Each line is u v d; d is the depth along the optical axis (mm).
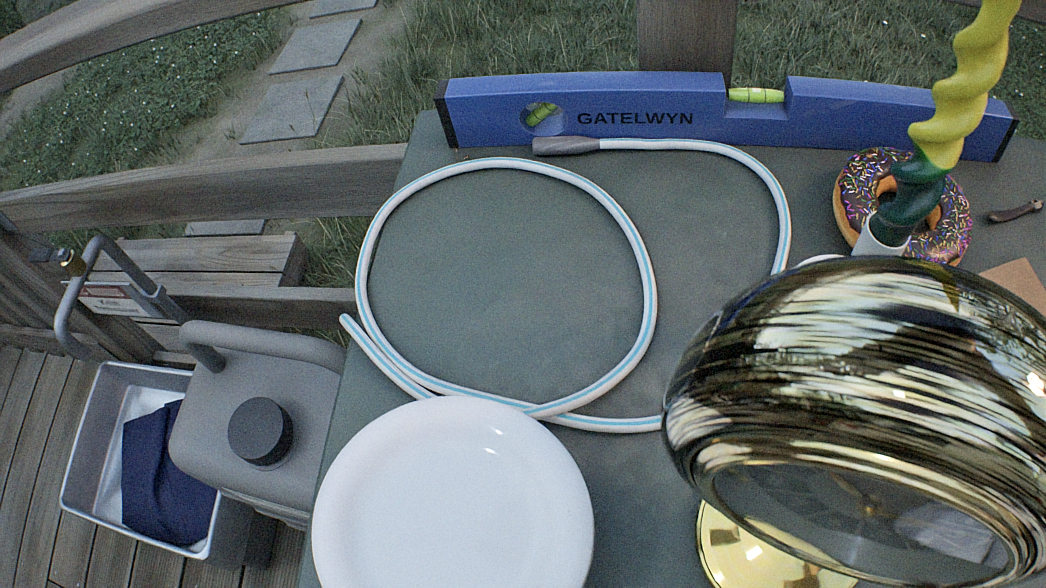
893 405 113
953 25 2353
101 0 434
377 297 398
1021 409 100
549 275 390
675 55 415
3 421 1268
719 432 156
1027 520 104
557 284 385
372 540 253
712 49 405
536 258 398
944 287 122
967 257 353
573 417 330
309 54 2798
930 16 2434
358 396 362
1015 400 101
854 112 382
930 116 369
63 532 1079
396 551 249
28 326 1183
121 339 1083
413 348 375
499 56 2497
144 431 1047
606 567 292
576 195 421
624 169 429
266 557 1009
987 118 356
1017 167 387
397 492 264
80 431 961
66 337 623
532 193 427
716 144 421
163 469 1001
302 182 621
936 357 111
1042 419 98
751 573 268
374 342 373
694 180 416
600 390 333
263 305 879
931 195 223
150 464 1005
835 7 2459
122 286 777
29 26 472
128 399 1098
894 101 368
